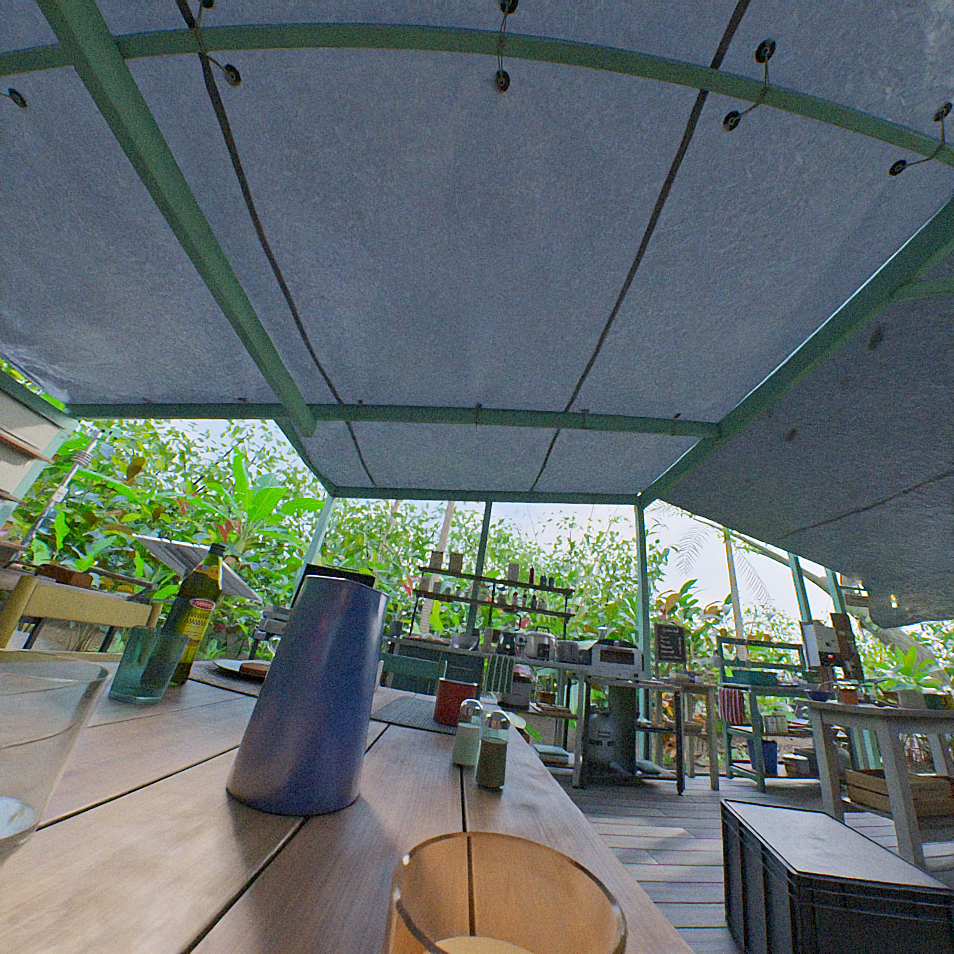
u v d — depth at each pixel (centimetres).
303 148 111.4
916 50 79.2
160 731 32.0
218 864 16.5
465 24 86.5
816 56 85.7
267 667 75.7
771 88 88.0
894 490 244.9
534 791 37.1
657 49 90.0
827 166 113.2
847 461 246.9
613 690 294.2
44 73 84.4
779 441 263.0
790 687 277.8
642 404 255.7
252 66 91.6
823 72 89.3
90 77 74.0
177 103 96.8
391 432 286.0
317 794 24.8
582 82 98.4
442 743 52.1
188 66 89.6
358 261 150.0
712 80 88.1
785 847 79.8
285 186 120.7
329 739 26.9
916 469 223.4
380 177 121.1
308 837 21.2
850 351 186.3
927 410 189.5
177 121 100.6
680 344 196.0
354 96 100.7
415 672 130.9
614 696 289.8
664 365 212.8
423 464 323.4
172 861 15.7
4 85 84.7
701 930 94.3
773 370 218.0
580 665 263.0
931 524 254.0
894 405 197.3
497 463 325.6
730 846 104.3
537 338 193.2
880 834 161.8
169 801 21.0
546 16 84.4
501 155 117.3
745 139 108.4
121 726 30.3
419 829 25.3
